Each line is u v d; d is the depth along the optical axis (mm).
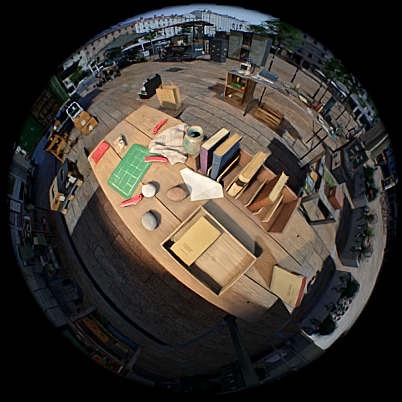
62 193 1064
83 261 1105
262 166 464
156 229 520
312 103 759
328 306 557
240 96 1742
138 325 910
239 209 542
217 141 388
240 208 530
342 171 627
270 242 505
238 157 519
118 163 602
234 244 500
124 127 675
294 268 466
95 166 604
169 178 575
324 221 826
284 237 508
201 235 479
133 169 586
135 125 673
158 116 686
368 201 834
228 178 562
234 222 528
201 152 416
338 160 671
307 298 968
